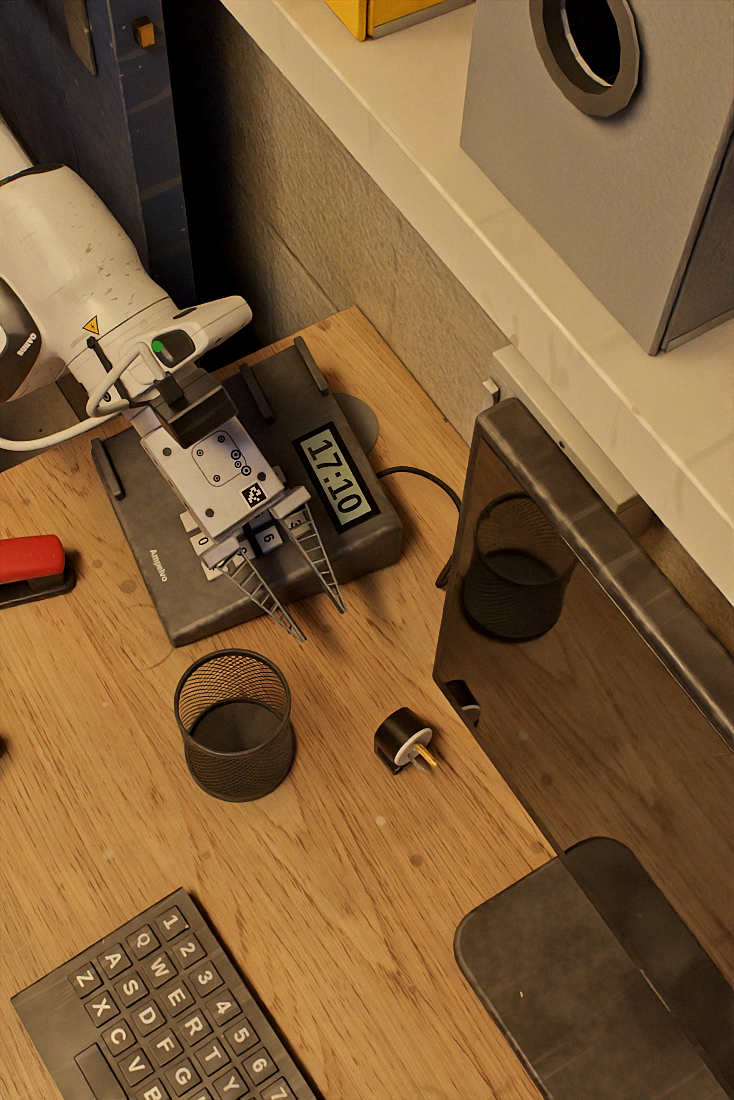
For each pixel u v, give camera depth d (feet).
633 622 2.115
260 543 3.552
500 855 3.315
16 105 4.718
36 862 3.273
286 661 3.553
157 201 3.951
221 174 4.690
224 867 3.281
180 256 4.195
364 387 3.990
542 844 3.332
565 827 2.843
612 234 0.943
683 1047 3.063
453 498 3.792
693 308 0.950
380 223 3.733
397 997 3.143
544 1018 3.087
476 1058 3.081
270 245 4.593
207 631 3.543
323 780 3.397
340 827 3.338
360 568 3.619
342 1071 3.059
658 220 0.889
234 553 3.264
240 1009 3.053
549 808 2.876
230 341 5.554
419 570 3.696
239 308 3.092
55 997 3.082
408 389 3.991
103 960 3.108
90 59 3.614
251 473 3.207
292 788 3.384
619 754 2.405
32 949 3.171
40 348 3.146
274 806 3.360
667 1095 3.011
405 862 3.300
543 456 2.238
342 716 3.482
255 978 3.155
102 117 3.830
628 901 2.717
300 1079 2.989
